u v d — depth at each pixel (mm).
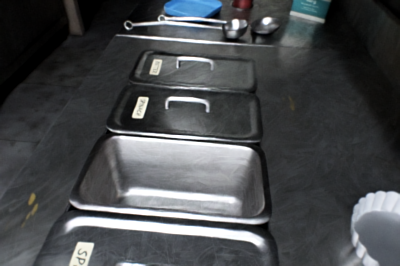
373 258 406
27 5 2181
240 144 561
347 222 449
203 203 636
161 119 613
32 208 448
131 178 636
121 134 571
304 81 742
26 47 2209
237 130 595
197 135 574
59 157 526
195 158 583
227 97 680
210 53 838
